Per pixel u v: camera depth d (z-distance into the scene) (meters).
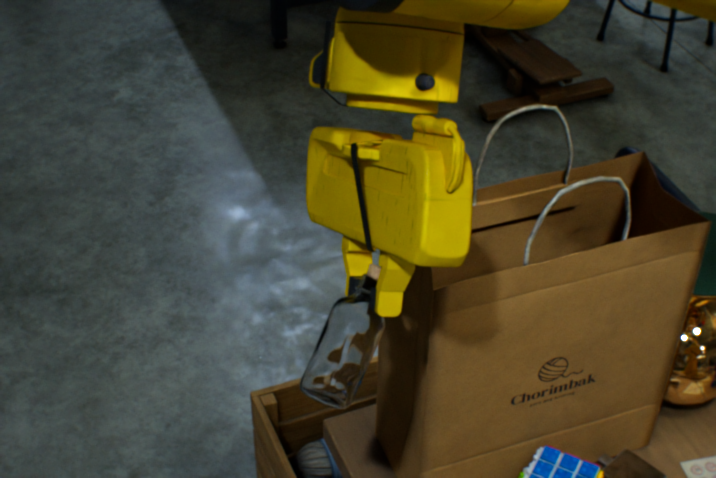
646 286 0.988
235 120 3.192
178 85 3.329
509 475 1.101
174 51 3.476
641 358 1.055
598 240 1.096
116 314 2.592
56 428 2.332
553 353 1.001
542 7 0.678
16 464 2.259
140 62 3.426
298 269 2.716
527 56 3.253
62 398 2.395
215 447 2.300
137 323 2.570
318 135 0.827
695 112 3.251
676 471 1.134
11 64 3.415
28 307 2.606
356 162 0.753
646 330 1.029
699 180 3.003
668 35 3.352
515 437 1.063
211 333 2.549
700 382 1.118
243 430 2.335
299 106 3.249
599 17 3.667
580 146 3.114
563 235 1.072
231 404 2.389
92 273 2.697
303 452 1.839
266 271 2.709
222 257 2.746
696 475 1.129
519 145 3.114
